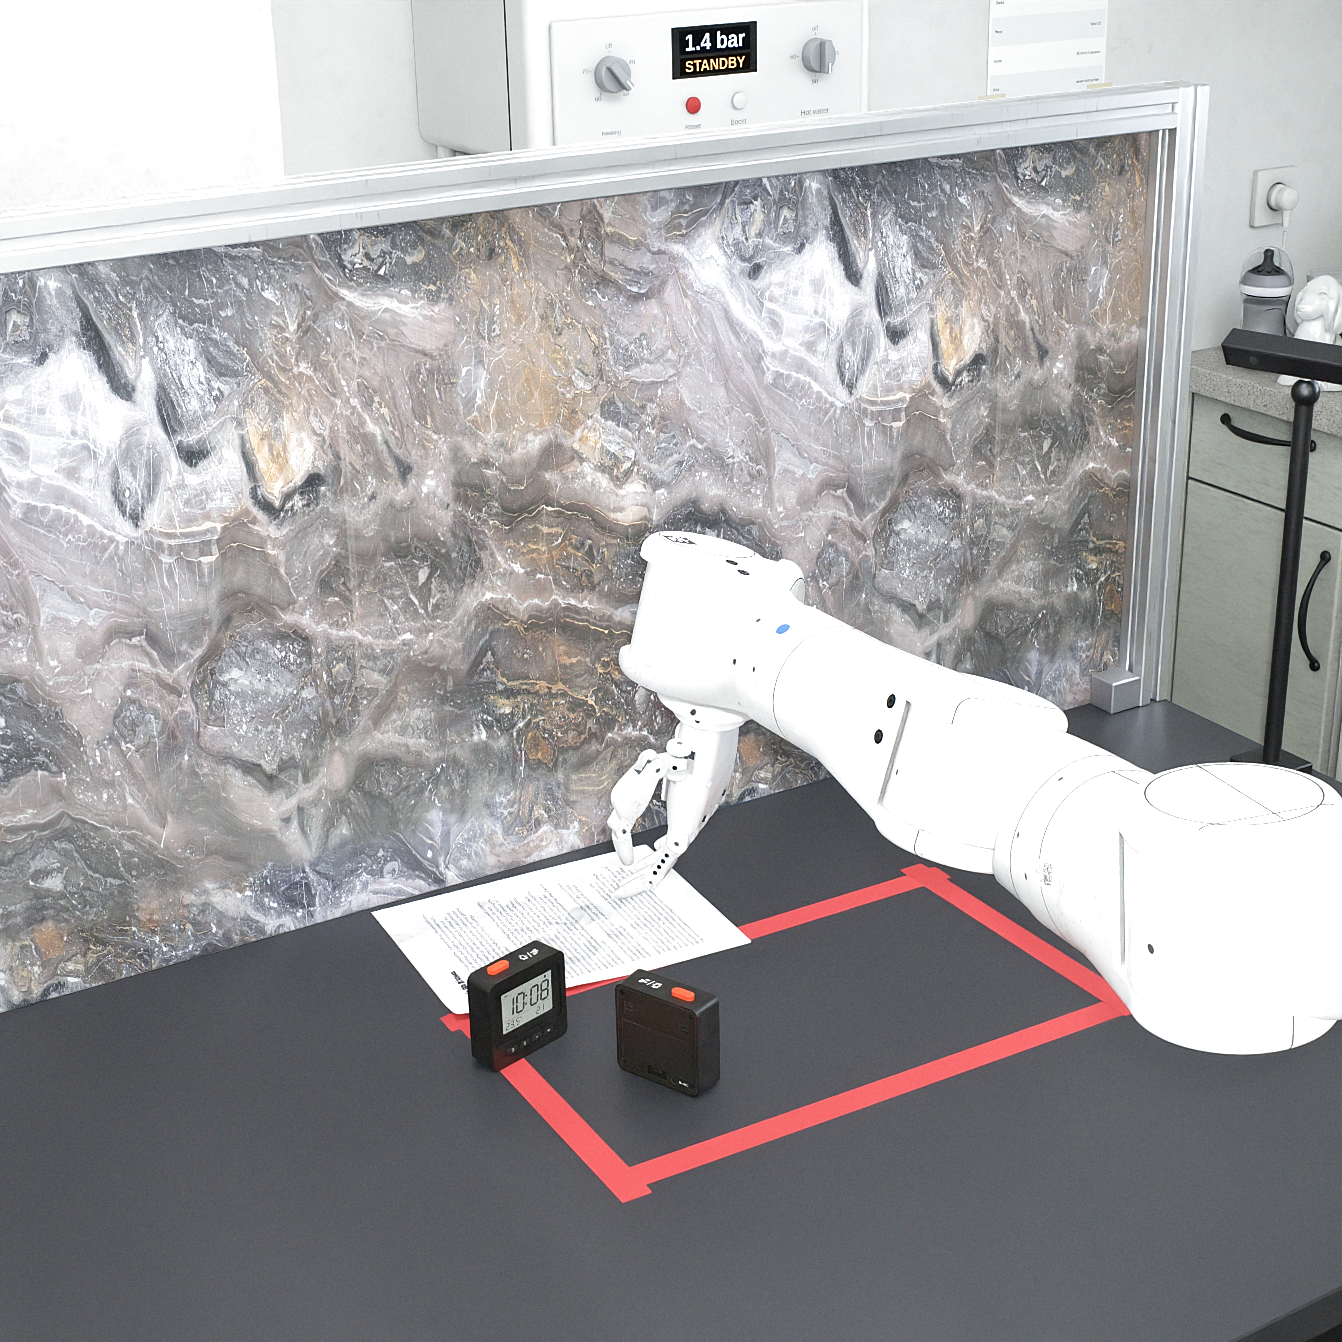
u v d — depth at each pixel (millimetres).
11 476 1660
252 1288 1458
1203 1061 1692
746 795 2147
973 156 2038
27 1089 1691
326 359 1764
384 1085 1687
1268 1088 1655
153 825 1819
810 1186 1553
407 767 1931
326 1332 1415
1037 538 2239
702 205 1902
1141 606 2307
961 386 2121
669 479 1977
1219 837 881
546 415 1889
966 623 2225
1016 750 1136
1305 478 2061
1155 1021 924
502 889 1985
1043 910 1042
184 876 1850
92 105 1815
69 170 1822
